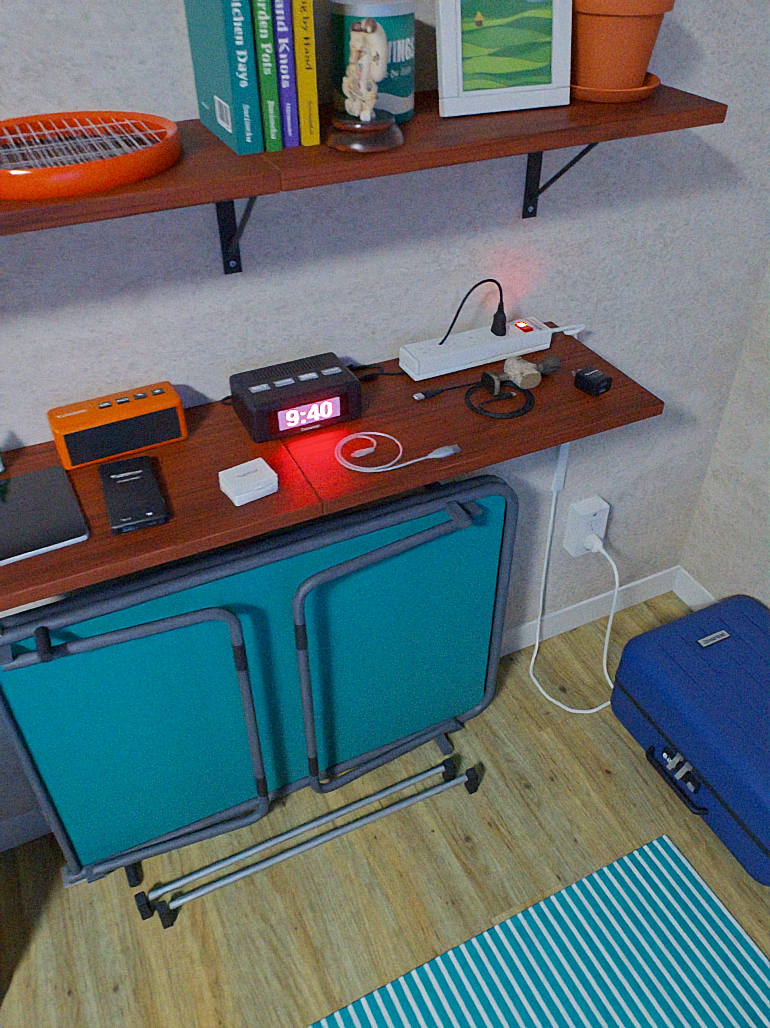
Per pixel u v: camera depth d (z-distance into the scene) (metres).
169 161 0.852
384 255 1.233
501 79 1.007
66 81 0.931
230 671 1.423
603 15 1.003
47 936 1.482
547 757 1.765
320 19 1.009
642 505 1.891
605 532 1.888
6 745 1.464
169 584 1.242
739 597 1.828
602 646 2.005
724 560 1.954
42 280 1.042
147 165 0.826
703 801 1.610
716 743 1.539
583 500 1.783
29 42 0.896
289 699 1.537
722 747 1.529
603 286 1.457
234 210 1.093
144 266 1.088
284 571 1.343
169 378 1.195
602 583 2.005
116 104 0.966
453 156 0.926
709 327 1.641
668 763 1.640
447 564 1.513
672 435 1.790
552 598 1.948
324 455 1.137
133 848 1.583
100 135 0.877
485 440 1.163
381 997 1.396
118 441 1.114
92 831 1.508
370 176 0.897
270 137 0.894
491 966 1.434
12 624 1.185
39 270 1.034
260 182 0.849
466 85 0.996
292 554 1.309
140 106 0.978
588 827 1.641
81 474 1.105
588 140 0.990
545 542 1.811
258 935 1.482
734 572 1.934
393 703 1.692
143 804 1.527
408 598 1.520
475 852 1.602
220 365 1.219
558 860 1.589
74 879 1.543
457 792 1.702
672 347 1.628
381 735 1.740
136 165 0.816
